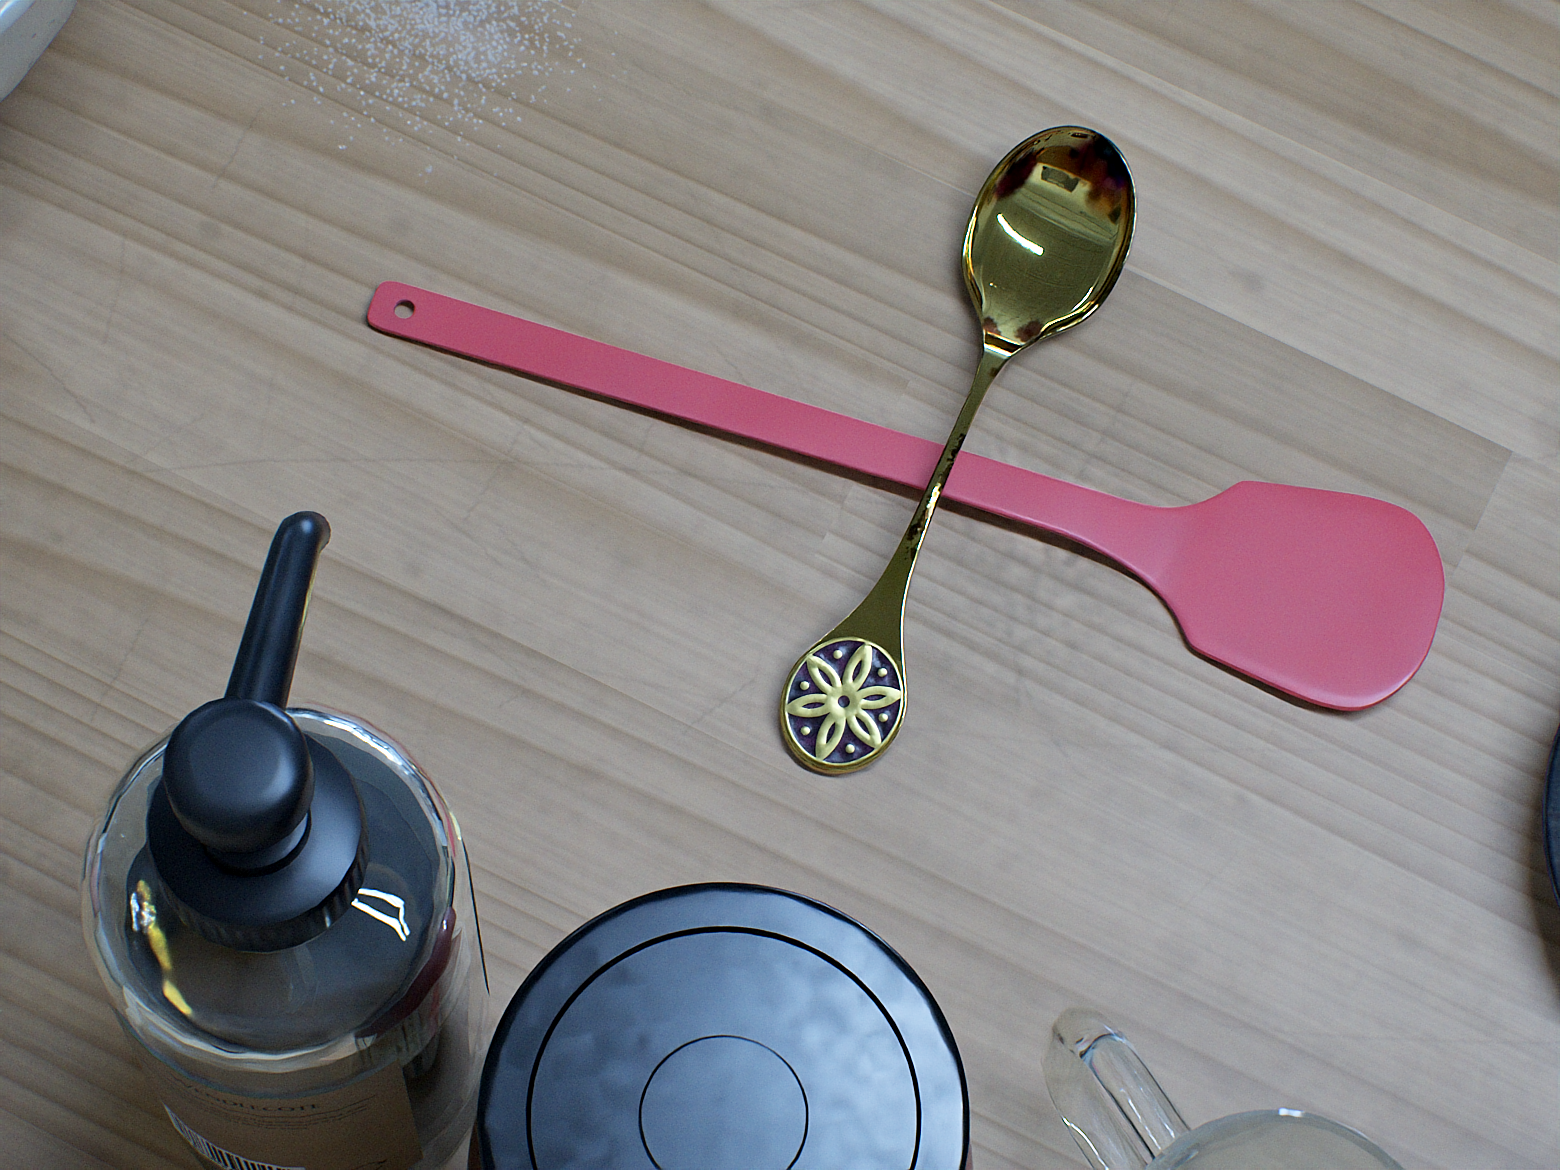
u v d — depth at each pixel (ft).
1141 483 2.619
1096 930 2.521
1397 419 2.638
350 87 2.700
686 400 2.615
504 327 2.633
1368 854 2.541
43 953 2.500
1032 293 2.653
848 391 2.636
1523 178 2.698
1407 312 2.663
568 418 2.625
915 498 2.612
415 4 2.722
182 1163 2.459
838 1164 2.043
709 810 2.541
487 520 2.601
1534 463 2.630
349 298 2.650
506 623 2.578
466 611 2.580
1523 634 2.591
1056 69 2.716
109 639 2.569
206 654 2.567
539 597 2.584
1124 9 2.732
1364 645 2.569
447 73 2.705
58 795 2.534
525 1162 2.036
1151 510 2.602
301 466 2.610
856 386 2.637
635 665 2.571
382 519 2.599
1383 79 2.720
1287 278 2.669
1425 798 2.553
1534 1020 2.507
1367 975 2.515
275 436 2.617
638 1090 2.053
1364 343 2.655
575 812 2.538
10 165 2.676
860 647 2.551
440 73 2.705
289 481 2.607
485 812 2.537
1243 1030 2.502
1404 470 2.627
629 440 2.621
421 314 2.637
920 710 2.565
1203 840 2.541
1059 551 2.603
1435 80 2.720
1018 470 2.599
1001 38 2.723
